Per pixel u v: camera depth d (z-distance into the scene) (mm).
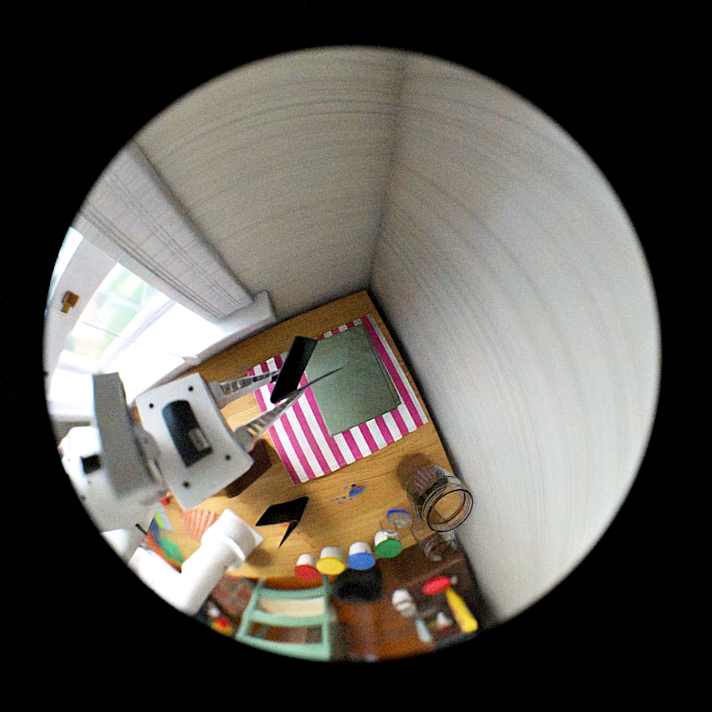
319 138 102
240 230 176
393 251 279
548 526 75
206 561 118
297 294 379
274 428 341
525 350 121
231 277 225
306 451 331
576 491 54
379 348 391
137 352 284
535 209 57
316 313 416
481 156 63
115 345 246
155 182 51
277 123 70
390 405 355
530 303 101
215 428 129
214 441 121
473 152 66
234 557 175
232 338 299
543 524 85
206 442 111
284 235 222
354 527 285
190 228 121
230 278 223
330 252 300
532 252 79
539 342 103
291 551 255
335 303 423
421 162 117
